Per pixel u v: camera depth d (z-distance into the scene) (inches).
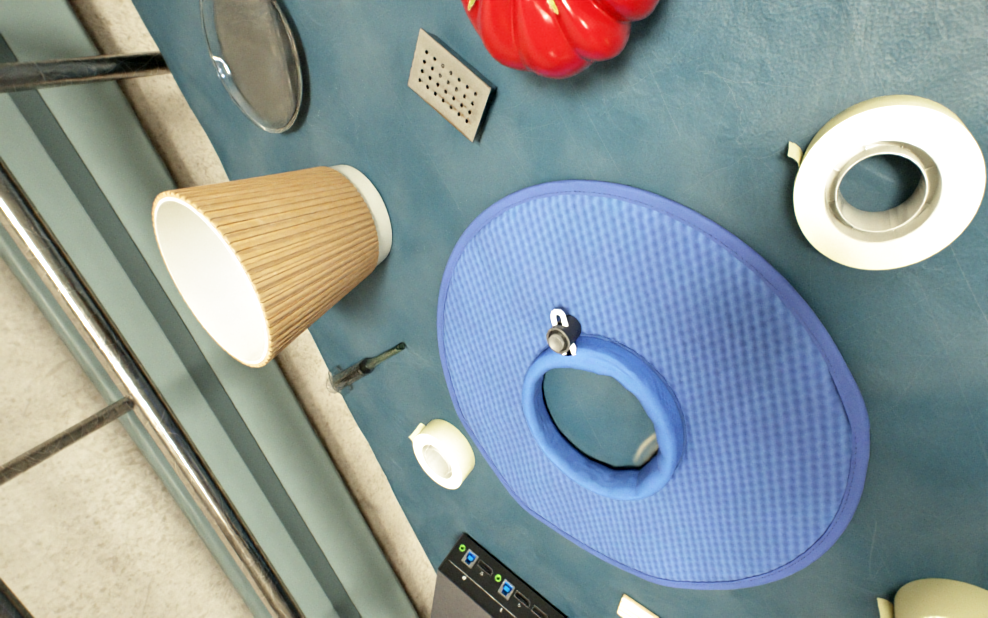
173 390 20.16
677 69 8.15
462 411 15.13
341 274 12.15
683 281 9.40
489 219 11.30
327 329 18.13
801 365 8.86
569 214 10.14
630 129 9.00
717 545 11.88
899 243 6.89
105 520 18.77
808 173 7.11
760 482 10.45
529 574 17.87
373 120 12.35
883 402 8.66
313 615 23.45
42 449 14.82
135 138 20.23
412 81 10.57
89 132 19.13
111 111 19.74
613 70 8.71
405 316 15.16
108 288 18.96
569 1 6.31
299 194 11.47
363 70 11.83
